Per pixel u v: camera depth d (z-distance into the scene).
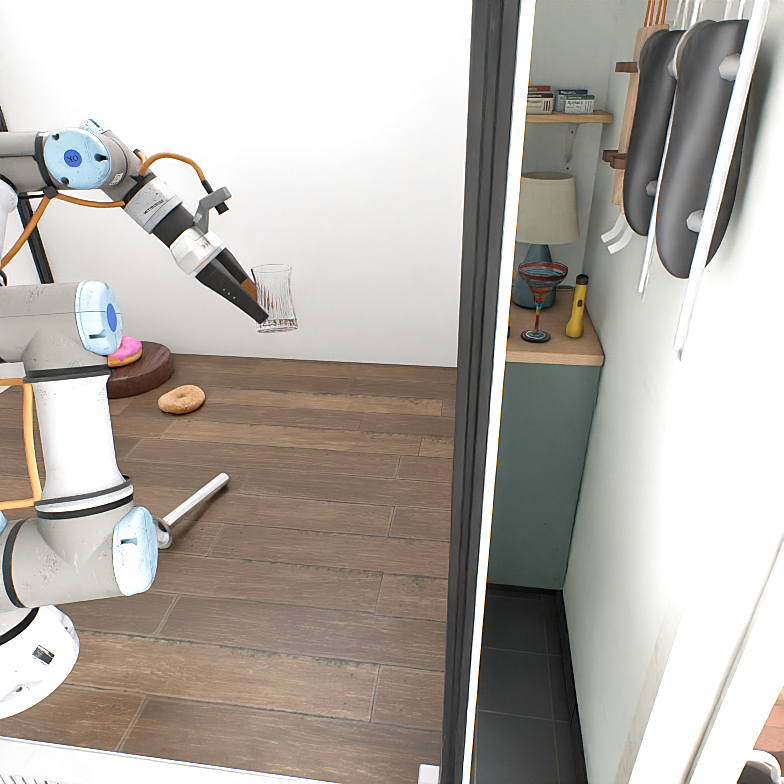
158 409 1.183
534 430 1.546
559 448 1.562
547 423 1.530
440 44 1.033
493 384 0.334
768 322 0.616
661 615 0.910
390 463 1.012
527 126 1.647
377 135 1.118
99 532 0.579
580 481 1.603
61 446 0.573
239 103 1.124
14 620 0.609
